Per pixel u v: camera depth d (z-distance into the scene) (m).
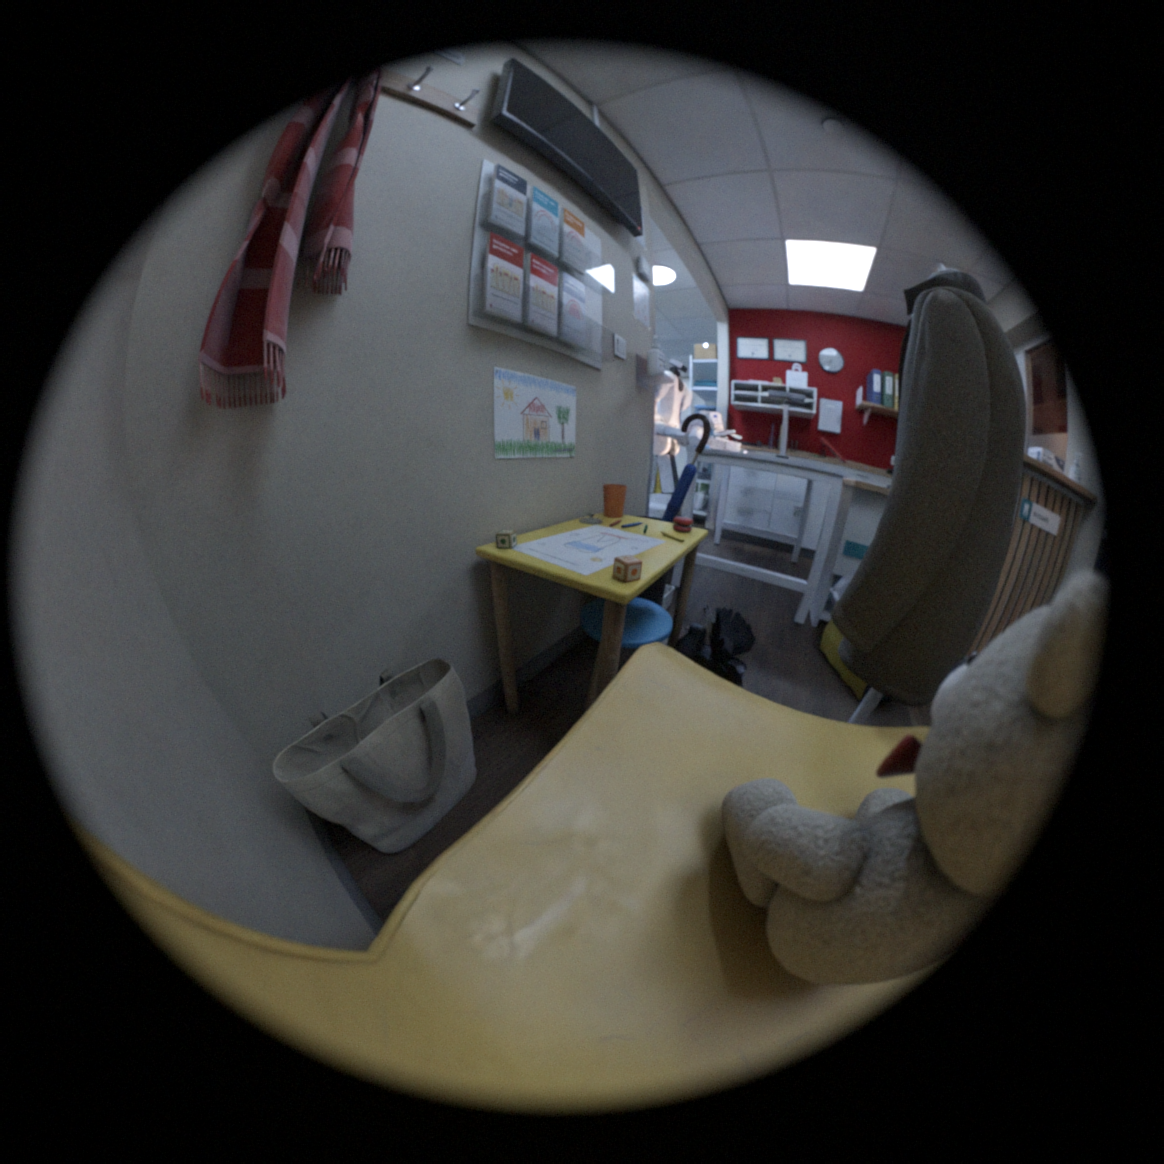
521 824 0.166
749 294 1.676
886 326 1.141
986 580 0.139
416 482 0.504
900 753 0.069
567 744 0.230
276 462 0.306
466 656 0.715
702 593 1.548
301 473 0.341
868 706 0.353
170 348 0.114
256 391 0.242
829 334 1.559
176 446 0.177
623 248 0.705
